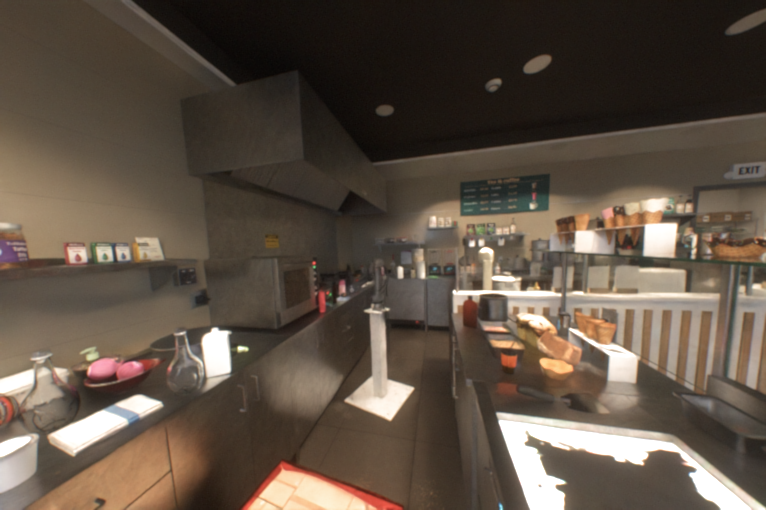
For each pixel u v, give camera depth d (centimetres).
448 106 245.1
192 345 108.6
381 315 212.8
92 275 115.0
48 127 102.4
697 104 258.7
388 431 179.8
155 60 142.1
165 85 147.3
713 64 198.5
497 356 108.4
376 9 142.0
